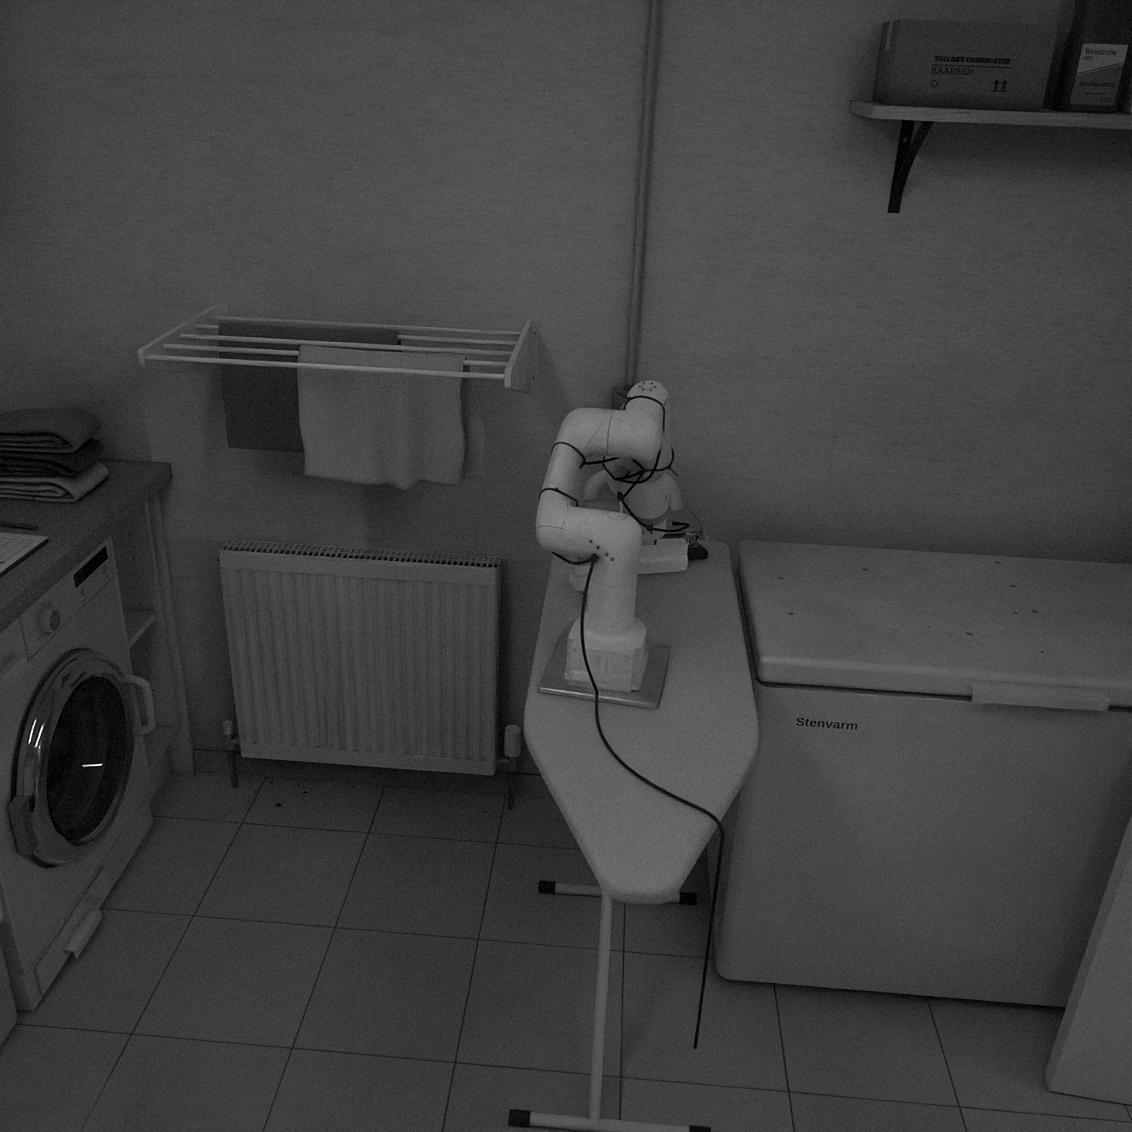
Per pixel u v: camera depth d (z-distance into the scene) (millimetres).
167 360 2045
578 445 1803
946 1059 2207
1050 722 1986
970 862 2138
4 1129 1992
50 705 2123
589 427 1805
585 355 2399
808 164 2194
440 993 2313
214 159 2275
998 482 2457
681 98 2158
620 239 2285
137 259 2379
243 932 2450
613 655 1744
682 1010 2295
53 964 2265
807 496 2505
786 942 2263
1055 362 2330
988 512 2490
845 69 2114
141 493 2435
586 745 1650
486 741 2749
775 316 2331
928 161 2175
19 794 2074
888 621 2113
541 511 1740
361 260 2344
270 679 2715
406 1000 2293
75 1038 2176
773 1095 2115
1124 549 2504
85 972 2329
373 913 2518
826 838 2138
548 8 2106
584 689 1775
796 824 2129
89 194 2326
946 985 2283
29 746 2079
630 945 2457
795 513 2526
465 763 2783
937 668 1959
